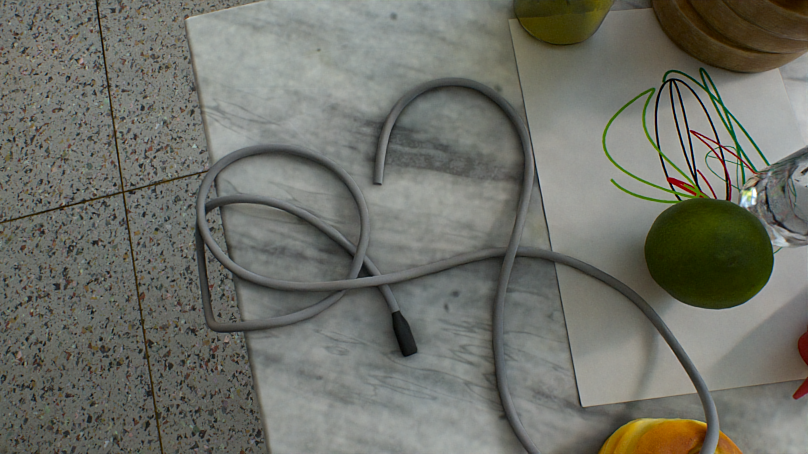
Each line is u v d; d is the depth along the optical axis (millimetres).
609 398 335
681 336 345
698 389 313
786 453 328
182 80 1224
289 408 331
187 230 1130
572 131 383
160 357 1061
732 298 294
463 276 355
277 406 331
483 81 393
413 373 338
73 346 1063
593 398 334
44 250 1114
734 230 289
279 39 400
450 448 326
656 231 320
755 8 335
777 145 383
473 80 386
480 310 349
